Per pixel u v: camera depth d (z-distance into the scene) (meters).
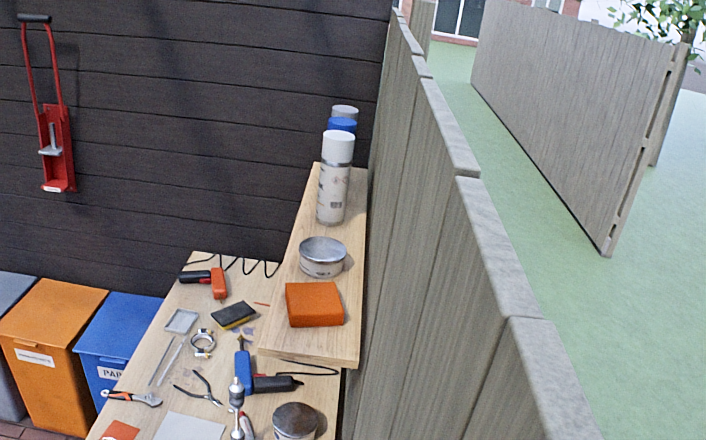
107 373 1.778
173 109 1.722
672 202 5.727
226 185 1.852
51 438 1.975
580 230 4.620
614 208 4.026
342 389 1.503
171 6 1.556
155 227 1.950
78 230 1.974
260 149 1.781
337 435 1.445
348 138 1.060
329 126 1.159
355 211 1.224
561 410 0.137
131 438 1.080
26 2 1.552
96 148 1.801
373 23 1.564
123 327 1.861
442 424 0.249
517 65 7.166
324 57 1.622
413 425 0.324
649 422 2.525
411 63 0.661
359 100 1.696
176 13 1.566
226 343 1.417
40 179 1.871
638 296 3.689
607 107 4.316
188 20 1.577
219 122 1.740
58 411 1.927
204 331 1.418
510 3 7.817
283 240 1.951
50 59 1.645
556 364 0.155
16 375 1.838
